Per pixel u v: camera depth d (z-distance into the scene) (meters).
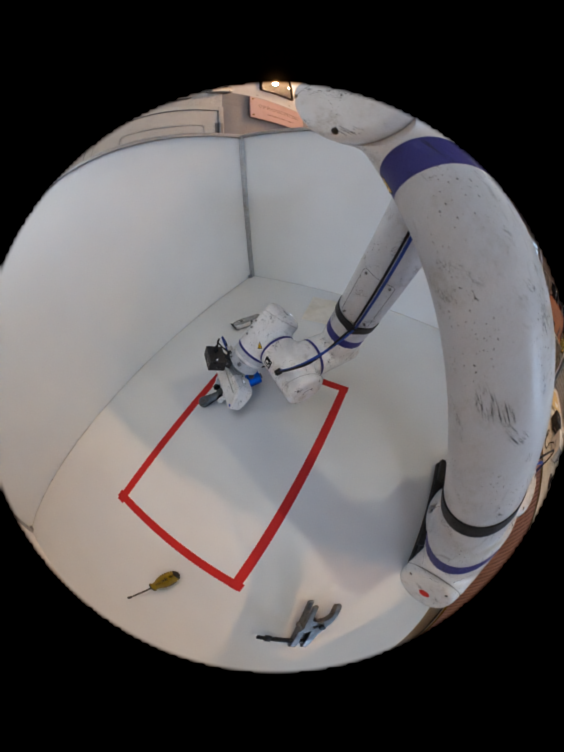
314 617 0.315
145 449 0.642
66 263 0.418
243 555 0.449
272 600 0.364
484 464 0.119
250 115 0.824
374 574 0.386
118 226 0.526
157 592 0.347
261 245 1.186
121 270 0.627
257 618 0.325
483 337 0.101
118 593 0.304
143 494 0.544
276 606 0.351
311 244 1.053
